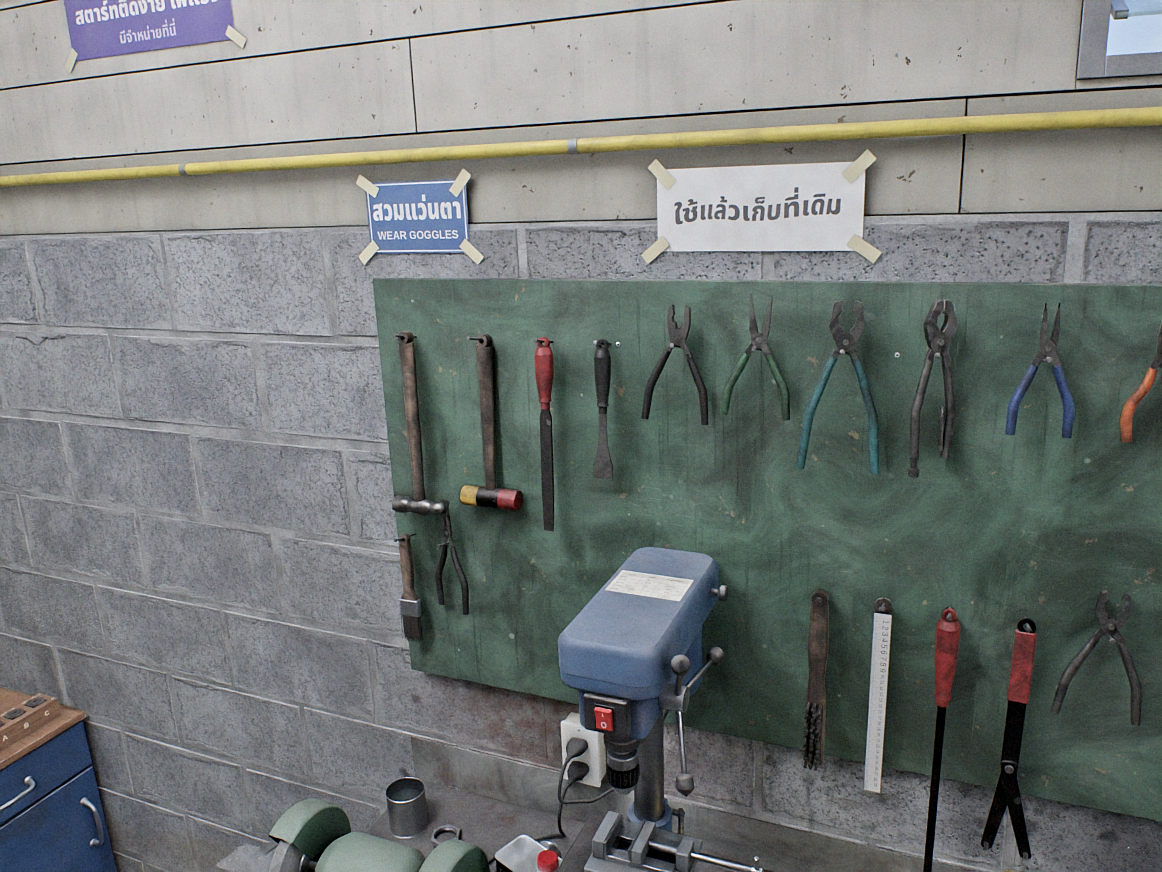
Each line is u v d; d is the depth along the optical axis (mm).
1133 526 1153
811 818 1495
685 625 1183
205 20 1570
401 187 1486
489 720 1720
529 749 1700
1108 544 1171
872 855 1462
